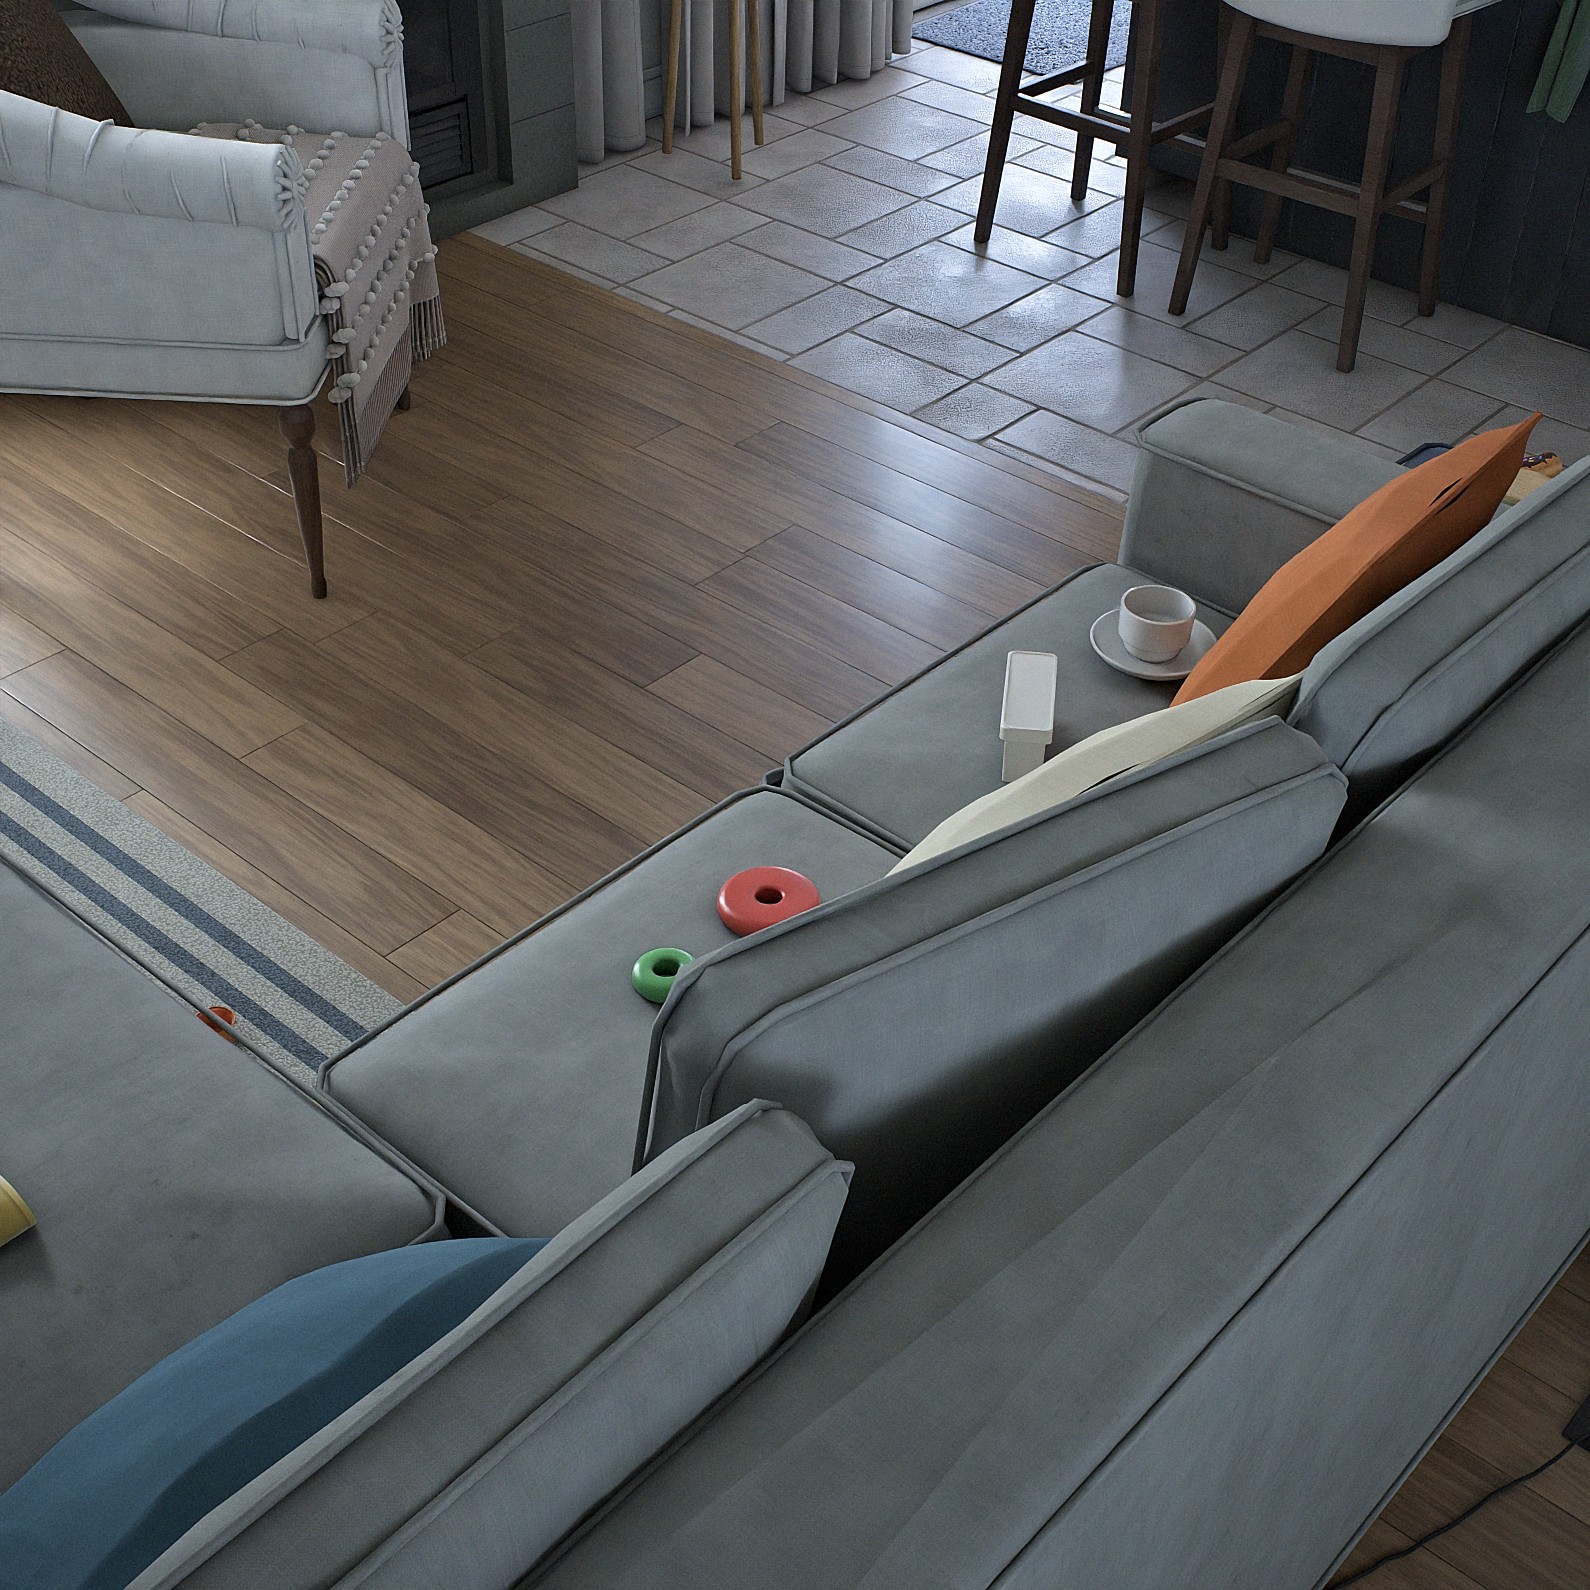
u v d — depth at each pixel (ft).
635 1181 4.144
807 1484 3.859
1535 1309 6.970
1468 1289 5.982
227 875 9.044
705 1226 4.041
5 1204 5.541
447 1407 3.671
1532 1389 7.079
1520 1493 6.759
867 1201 5.005
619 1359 3.825
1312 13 11.918
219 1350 4.456
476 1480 3.587
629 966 6.528
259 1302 4.819
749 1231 4.041
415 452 12.022
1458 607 5.918
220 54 11.106
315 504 10.451
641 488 11.751
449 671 10.295
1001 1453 3.926
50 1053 6.128
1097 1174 4.469
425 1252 4.593
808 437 12.261
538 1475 3.686
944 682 7.808
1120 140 13.437
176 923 8.764
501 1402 3.695
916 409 12.570
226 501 11.543
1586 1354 7.197
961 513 11.606
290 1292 4.744
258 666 10.295
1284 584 6.683
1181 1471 4.410
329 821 9.352
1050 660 7.459
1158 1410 4.059
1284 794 5.222
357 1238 5.640
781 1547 3.759
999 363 13.072
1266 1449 4.910
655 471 11.906
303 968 8.563
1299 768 5.271
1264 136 13.439
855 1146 4.800
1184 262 13.462
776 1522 3.798
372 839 9.258
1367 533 6.481
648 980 6.367
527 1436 3.666
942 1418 3.973
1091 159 15.801
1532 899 5.216
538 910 8.906
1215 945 5.257
